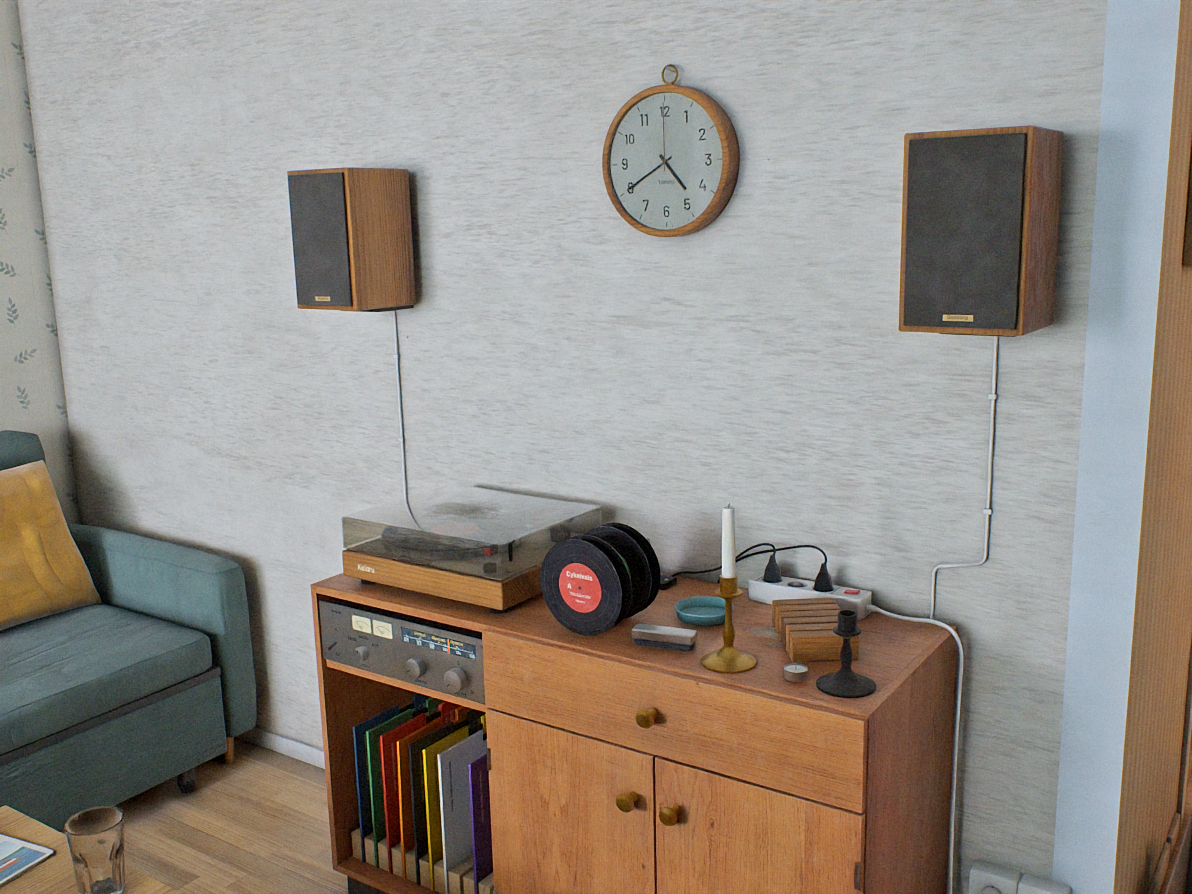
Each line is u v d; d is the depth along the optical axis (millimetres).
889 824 1799
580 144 2294
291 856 2689
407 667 2191
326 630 2341
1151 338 1770
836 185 2010
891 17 1903
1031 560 1937
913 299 1744
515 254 2437
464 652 2127
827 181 2018
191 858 2691
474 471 2617
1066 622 1922
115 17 3048
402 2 2486
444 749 2338
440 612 2151
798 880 1776
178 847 2740
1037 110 1802
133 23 3010
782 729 1742
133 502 3415
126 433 3370
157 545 3163
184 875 2622
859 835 1700
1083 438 1853
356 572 2303
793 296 2094
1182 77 1747
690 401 2259
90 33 3121
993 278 1672
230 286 2983
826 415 2100
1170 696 2391
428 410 2664
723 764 1816
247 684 3101
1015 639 1977
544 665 1993
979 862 2080
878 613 2089
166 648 2891
